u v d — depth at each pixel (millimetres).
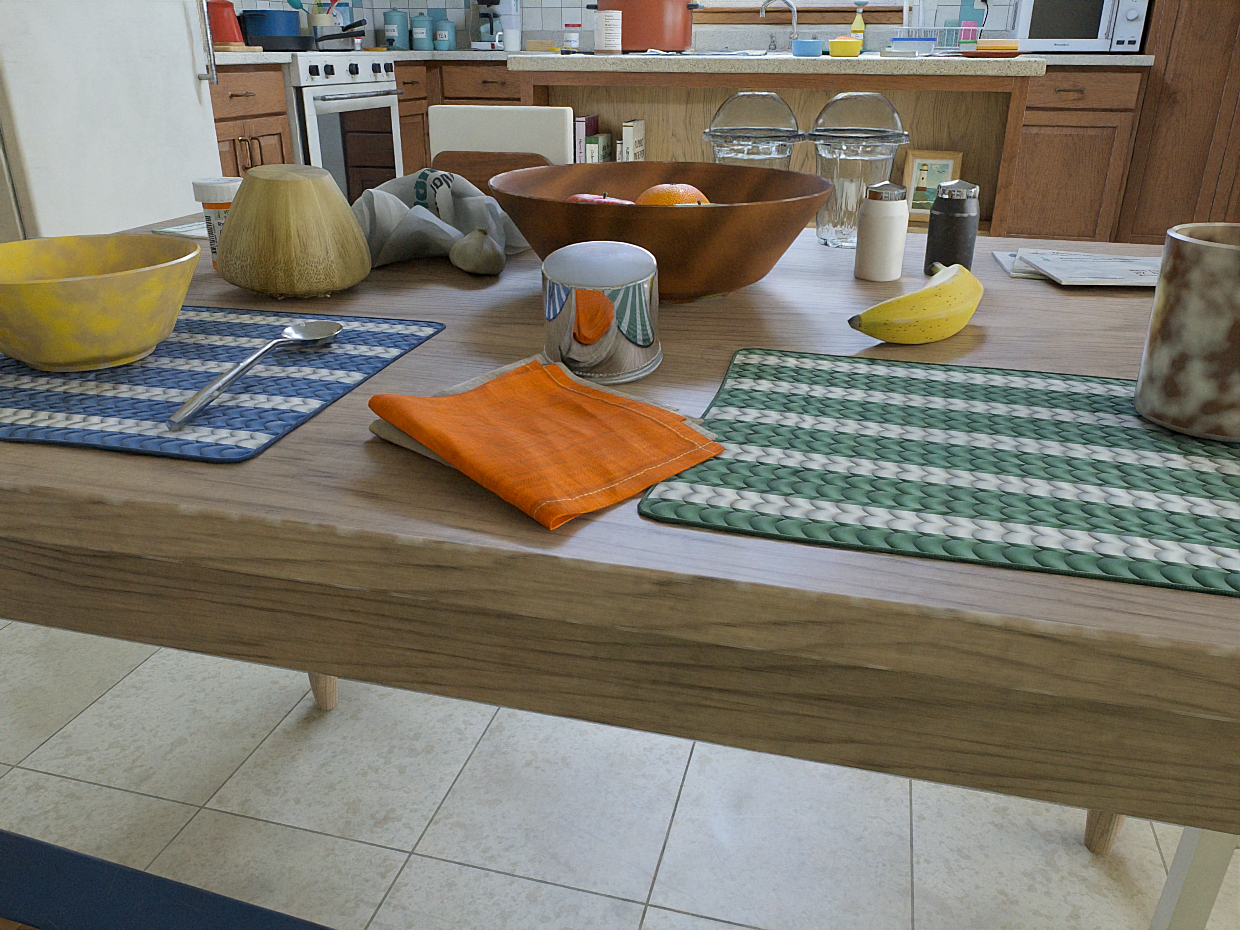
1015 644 344
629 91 2838
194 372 589
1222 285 459
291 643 490
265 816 1274
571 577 382
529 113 995
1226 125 4060
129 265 656
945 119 2651
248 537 418
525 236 766
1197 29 3961
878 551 387
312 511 419
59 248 646
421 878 1181
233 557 424
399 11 5085
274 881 1175
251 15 3976
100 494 434
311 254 737
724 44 4859
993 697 399
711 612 372
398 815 1277
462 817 1274
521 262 903
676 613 376
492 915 1131
